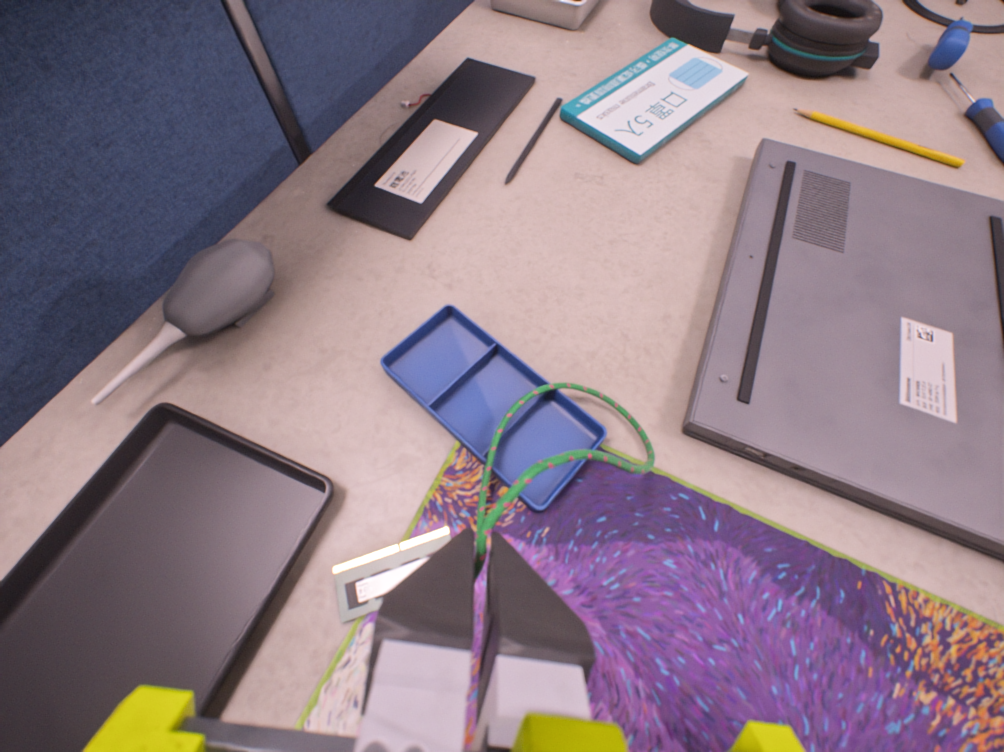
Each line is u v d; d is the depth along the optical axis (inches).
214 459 10.61
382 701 3.72
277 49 15.67
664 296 13.14
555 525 10.02
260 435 10.99
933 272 12.58
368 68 20.06
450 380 11.59
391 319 12.66
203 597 9.23
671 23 19.54
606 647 8.92
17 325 12.03
